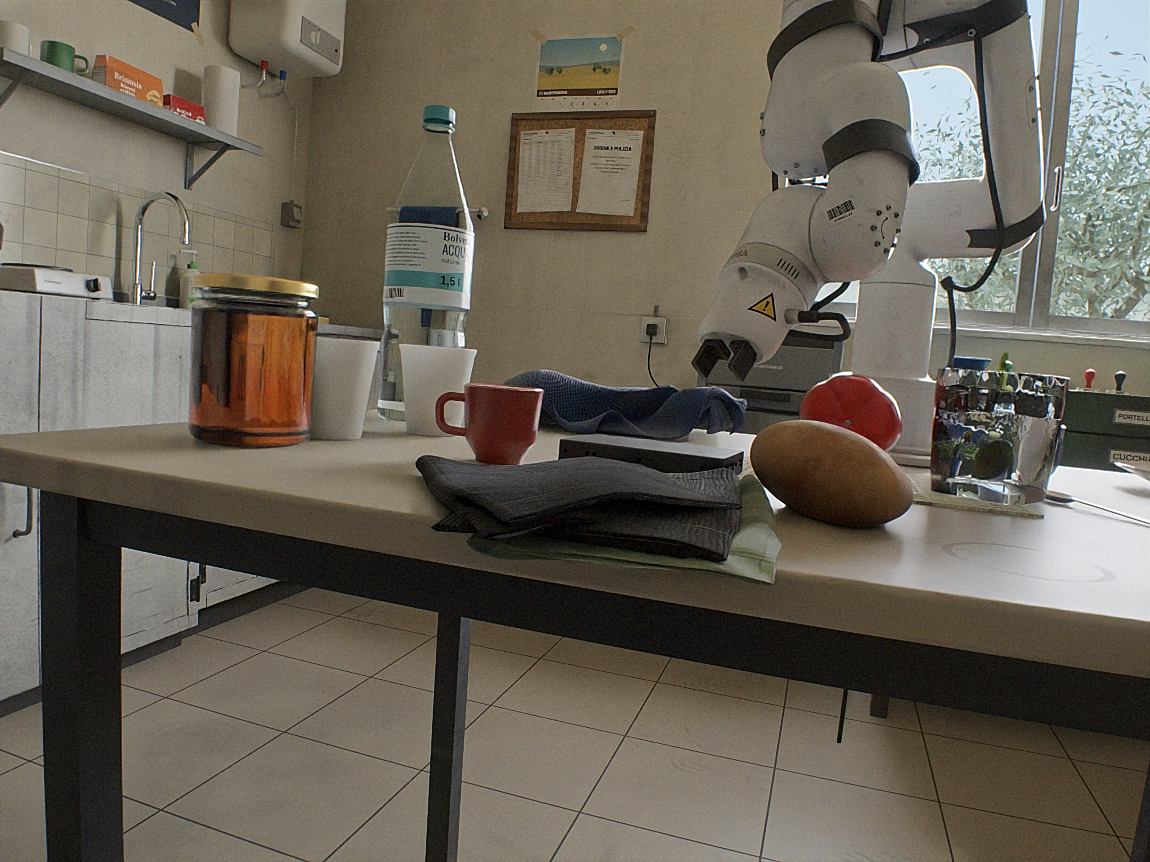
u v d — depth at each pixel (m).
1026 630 0.287
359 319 3.092
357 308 3.092
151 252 2.439
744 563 0.314
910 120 0.588
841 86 0.581
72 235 2.169
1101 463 1.703
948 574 0.327
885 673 0.346
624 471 0.390
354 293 3.092
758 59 2.555
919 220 0.775
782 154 0.636
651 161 2.674
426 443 0.642
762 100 2.560
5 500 1.474
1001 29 0.620
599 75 2.725
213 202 2.674
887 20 0.653
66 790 0.511
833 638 0.352
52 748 0.512
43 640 0.507
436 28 2.910
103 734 0.522
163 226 2.472
